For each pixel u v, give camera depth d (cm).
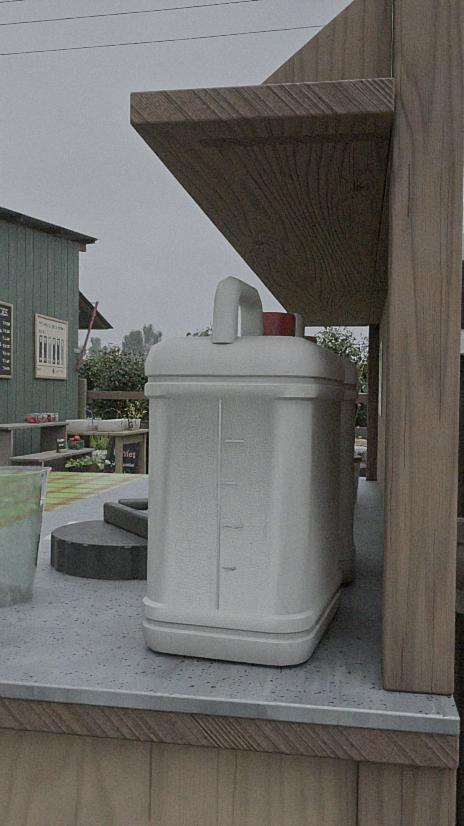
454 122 48.3
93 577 79.3
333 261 98.0
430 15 48.4
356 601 71.7
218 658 54.5
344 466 77.4
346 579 77.6
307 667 53.9
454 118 48.3
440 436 48.7
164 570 55.6
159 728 49.0
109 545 78.8
